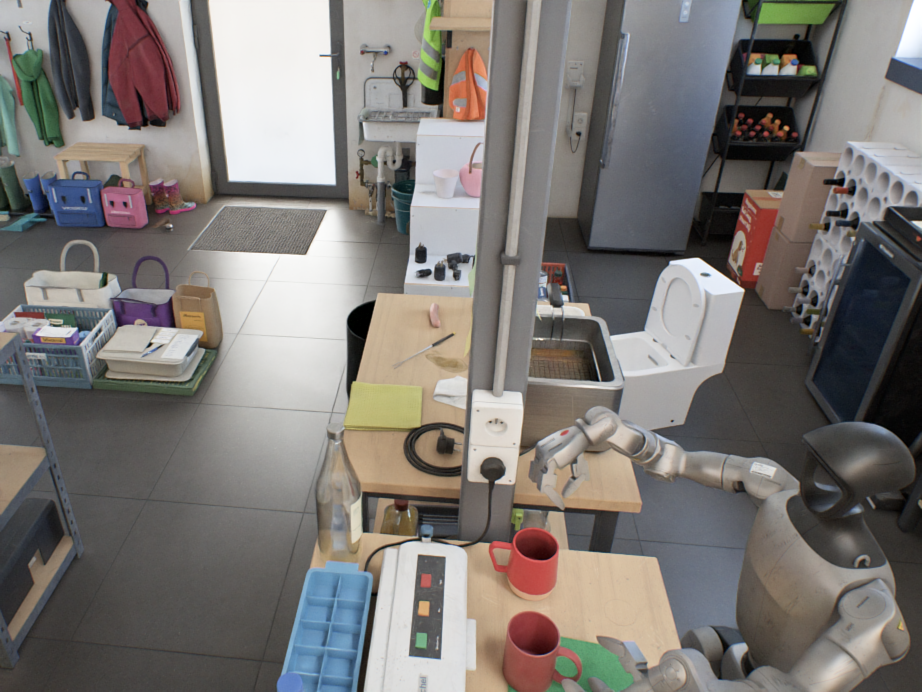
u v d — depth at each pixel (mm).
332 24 4858
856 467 1010
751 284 4197
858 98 3841
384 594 1213
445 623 1161
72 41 4819
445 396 1814
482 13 3717
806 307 3792
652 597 1296
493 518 1403
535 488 1535
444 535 2167
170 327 3624
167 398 3313
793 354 3607
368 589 1270
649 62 3999
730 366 3518
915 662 2159
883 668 2143
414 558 1275
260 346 3692
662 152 4233
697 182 4296
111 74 4778
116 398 3315
